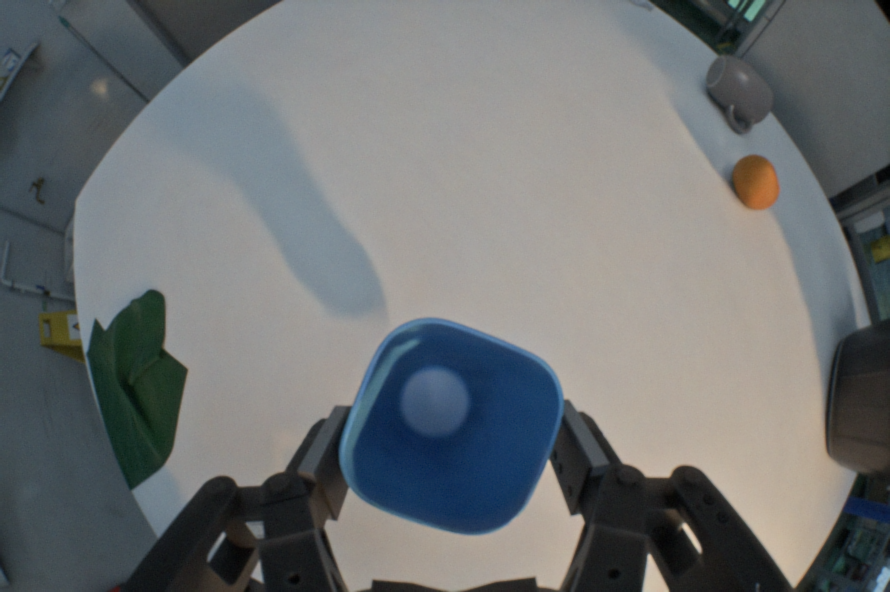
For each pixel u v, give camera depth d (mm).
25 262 588
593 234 240
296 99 286
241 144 282
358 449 96
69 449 570
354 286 245
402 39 294
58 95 396
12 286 463
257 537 57
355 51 295
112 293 270
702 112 257
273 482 62
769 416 196
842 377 152
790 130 270
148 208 284
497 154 256
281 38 319
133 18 458
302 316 245
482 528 81
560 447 87
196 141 293
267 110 288
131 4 383
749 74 170
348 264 249
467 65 278
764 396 201
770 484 179
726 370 211
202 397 240
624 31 287
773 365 204
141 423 222
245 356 243
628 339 225
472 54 282
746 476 188
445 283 241
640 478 56
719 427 203
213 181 277
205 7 782
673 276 229
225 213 267
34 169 506
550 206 246
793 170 237
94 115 686
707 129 252
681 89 264
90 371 255
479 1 305
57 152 602
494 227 246
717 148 248
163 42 712
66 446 561
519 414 115
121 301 266
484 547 206
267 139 279
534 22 291
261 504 56
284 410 234
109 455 782
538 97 266
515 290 237
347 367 236
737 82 190
